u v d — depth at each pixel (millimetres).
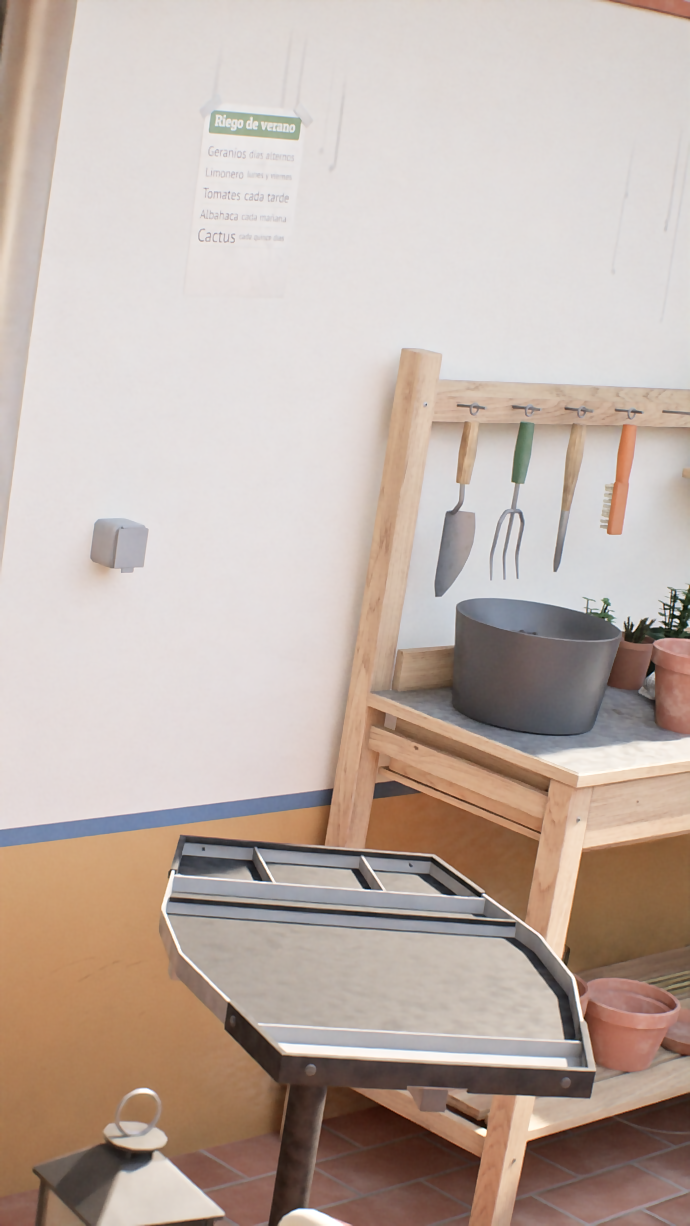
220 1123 4312
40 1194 2064
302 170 3875
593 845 3938
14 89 1383
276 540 4045
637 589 4748
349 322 4033
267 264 3875
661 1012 4424
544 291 4344
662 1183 4430
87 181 3588
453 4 4009
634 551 4711
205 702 4026
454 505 4323
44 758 3817
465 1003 3143
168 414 3814
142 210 3674
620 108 4362
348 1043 2940
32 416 3631
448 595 4372
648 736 4145
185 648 3965
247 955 3198
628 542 4691
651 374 4612
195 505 3902
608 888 4934
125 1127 2048
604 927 4960
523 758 3923
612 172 4391
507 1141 3987
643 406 4527
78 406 3687
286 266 3904
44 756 3816
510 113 4169
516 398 4277
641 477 4669
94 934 3985
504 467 4389
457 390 4168
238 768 4118
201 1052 4231
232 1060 4291
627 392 4484
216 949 3202
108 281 3664
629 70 4353
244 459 3949
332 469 4092
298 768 4219
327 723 4240
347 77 3890
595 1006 4332
